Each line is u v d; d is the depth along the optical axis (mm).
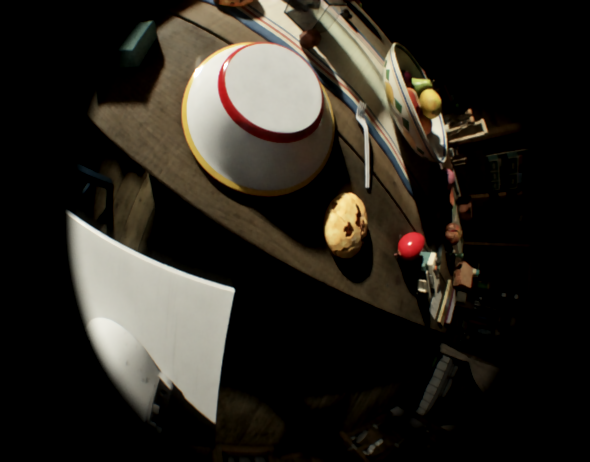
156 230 639
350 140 260
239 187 169
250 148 150
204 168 152
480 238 1964
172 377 136
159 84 120
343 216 215
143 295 133
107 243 109
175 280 157
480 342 2632
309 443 1035
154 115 122
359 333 1338
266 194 185
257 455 719
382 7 1138
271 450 794
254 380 866
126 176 546
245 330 867
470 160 1215
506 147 761
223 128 137
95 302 89
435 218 459
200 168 155
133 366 90
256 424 828
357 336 1326
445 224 536
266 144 151
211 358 170
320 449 973
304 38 192
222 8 143
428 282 323
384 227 300
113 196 504
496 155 871
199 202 155
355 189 262
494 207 1302
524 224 987
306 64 165
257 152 154
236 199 175
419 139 258
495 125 787
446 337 3673
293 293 1032
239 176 165
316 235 224
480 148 1024
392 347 1672
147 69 106
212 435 145
